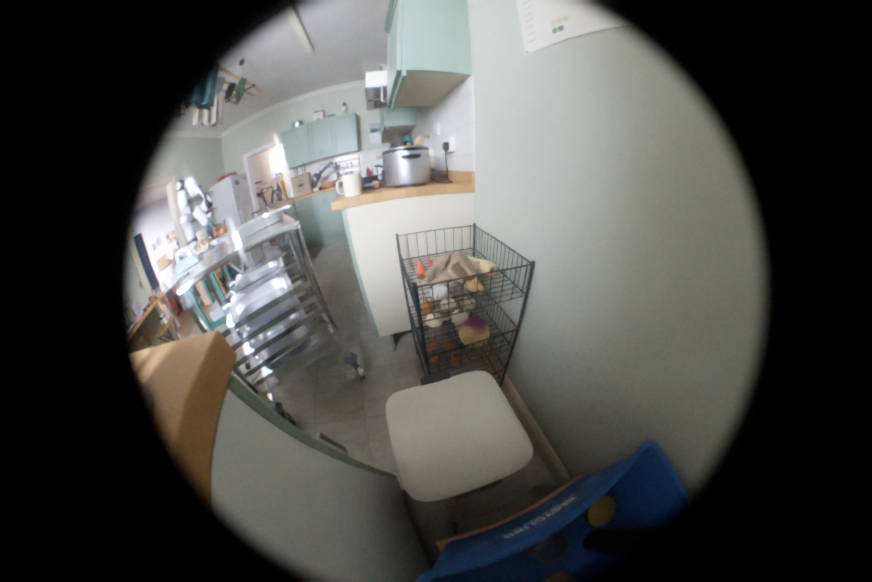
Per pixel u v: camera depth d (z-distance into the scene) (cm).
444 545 19.5
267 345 59.8
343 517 13.6
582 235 39.0
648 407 23.3
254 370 55.5
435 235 83.9
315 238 278.4
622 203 26.5
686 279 16.7
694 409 11.9
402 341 128.0
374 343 126.2
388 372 107.9
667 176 15.3
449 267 65.2
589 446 39.3
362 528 15.0
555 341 55.3
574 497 18.2
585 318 42.7
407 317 110.4
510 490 52.8
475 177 80.5
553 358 56.9
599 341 38.8
